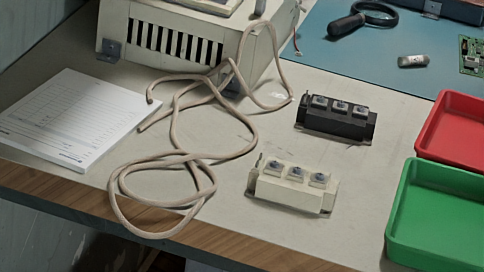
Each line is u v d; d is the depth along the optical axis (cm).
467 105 169.7
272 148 153.6
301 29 188.0
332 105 160.1
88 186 139.1
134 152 147.1
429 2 201.7
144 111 155.1
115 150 146.8
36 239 188.9
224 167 147.4
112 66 166.6
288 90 167.9
